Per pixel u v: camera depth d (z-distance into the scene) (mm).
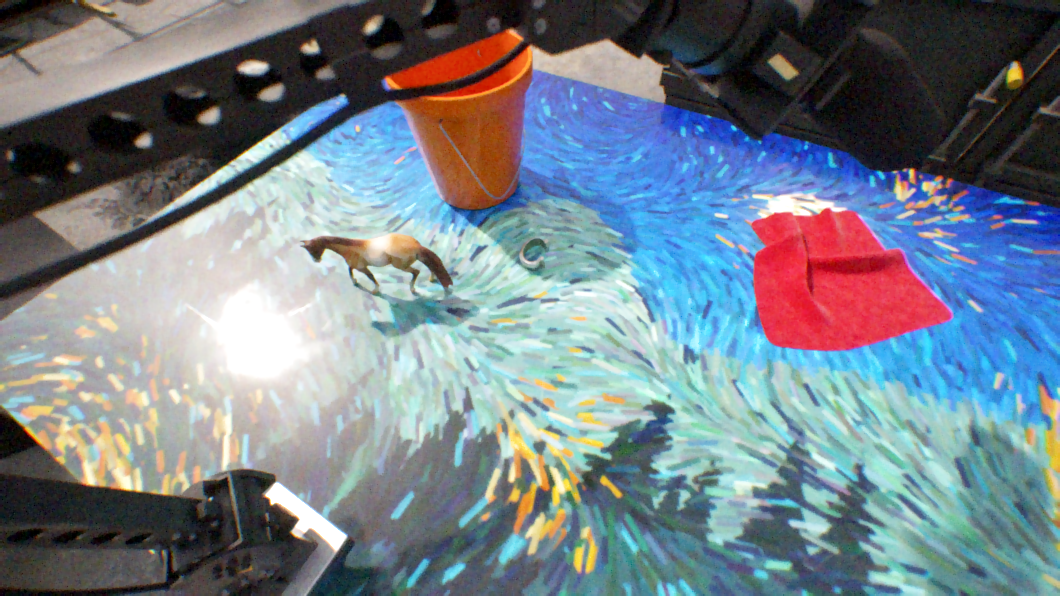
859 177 969
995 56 1016
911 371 706
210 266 892
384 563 580
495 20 206
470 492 627
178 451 677
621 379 717
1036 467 617
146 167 183
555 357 744
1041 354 714
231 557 427
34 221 1761
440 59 890
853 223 889
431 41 202
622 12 222
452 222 938
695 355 737
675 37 261
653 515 601
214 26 180
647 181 988
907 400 679
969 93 1085
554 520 602
